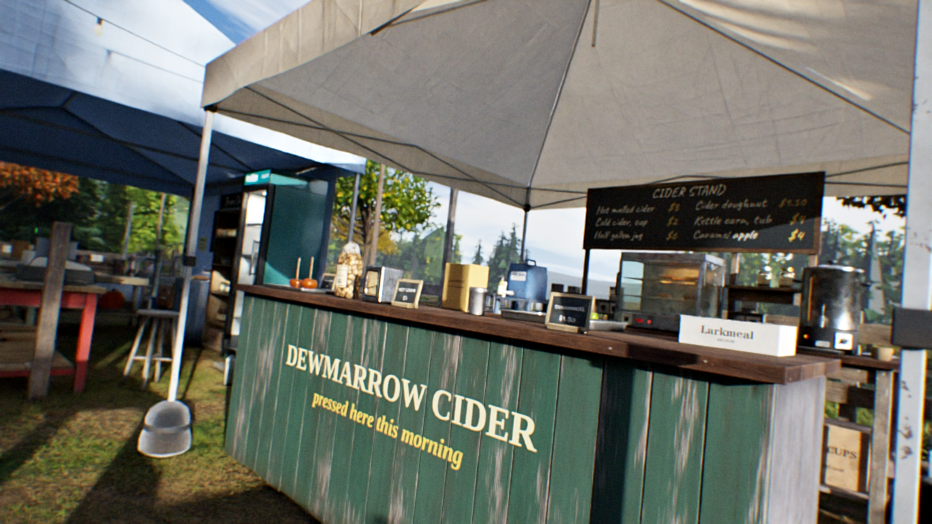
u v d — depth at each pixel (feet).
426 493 5.418
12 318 18.424
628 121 12.034
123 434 9.403
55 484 7.131
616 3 9.938
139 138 22.748
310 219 16.890
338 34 6.191
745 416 3.454
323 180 17.886
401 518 5.637
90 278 12.521
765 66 9.730
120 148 24.474
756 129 10.831
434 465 5.384
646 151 12.662
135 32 11.716
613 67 11.045
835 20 6.784
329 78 10.186
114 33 11.427
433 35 9.850
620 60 10.817
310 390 7.192
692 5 8.977
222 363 16.839
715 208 11.946
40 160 22.351
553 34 10.608
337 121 11.198
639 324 11.437
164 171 25.871
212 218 24.583
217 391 13.407
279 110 10.208
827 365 4.214
